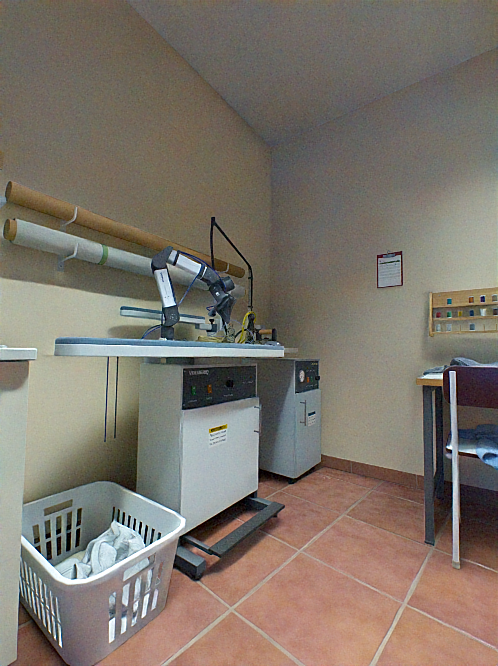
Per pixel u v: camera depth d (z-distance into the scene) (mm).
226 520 1568
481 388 1243
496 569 1217
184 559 1180
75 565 961
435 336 1959
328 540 1408
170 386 1323
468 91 1924
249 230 2506
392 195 2164
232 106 2353
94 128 1483
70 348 972
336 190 2415
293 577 1169
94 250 1353
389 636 924
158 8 1673
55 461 1308
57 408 1321
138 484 1416
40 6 1298
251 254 2520
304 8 1664
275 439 2085
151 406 1392
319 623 967
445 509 1701
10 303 1195
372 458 2140
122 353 1055
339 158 2415
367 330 2213
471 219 1880
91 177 1466
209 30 1789
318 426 2270
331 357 2360
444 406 1907
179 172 1916
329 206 2442
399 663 838
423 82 2083
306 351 2487
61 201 1273
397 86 2148
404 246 2099
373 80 2104
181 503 1247
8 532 736
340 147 2416
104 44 1532
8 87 1202
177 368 1303
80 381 1402
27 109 1254
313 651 873
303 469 2059
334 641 905
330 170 2455
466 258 1884
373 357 2177
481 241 1844
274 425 2096
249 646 886
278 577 1168
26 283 1240
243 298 2416
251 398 1655
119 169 1585
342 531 1481
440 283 1959
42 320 1284
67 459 1347
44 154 1303
